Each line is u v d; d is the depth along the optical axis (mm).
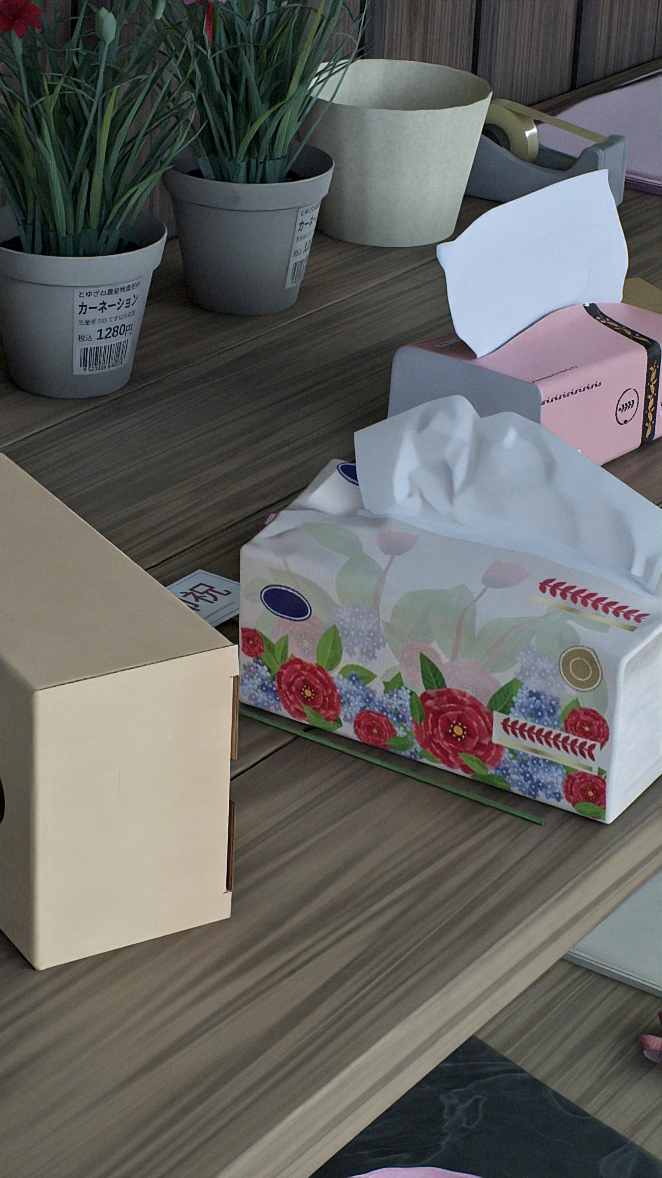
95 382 1653
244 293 1801
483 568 1238
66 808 1051
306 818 1198
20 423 1615
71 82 1559
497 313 1544
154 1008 1056
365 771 1240
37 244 1629
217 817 1094
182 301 1834
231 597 1397
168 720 1060
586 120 2282
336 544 1257
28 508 1179
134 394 1668
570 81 2431
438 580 1229
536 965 1150
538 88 2385
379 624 1228
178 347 1750
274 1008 1060
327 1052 1034
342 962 1092
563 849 1184
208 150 1783
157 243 1627
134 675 1044
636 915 2311
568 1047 2141
